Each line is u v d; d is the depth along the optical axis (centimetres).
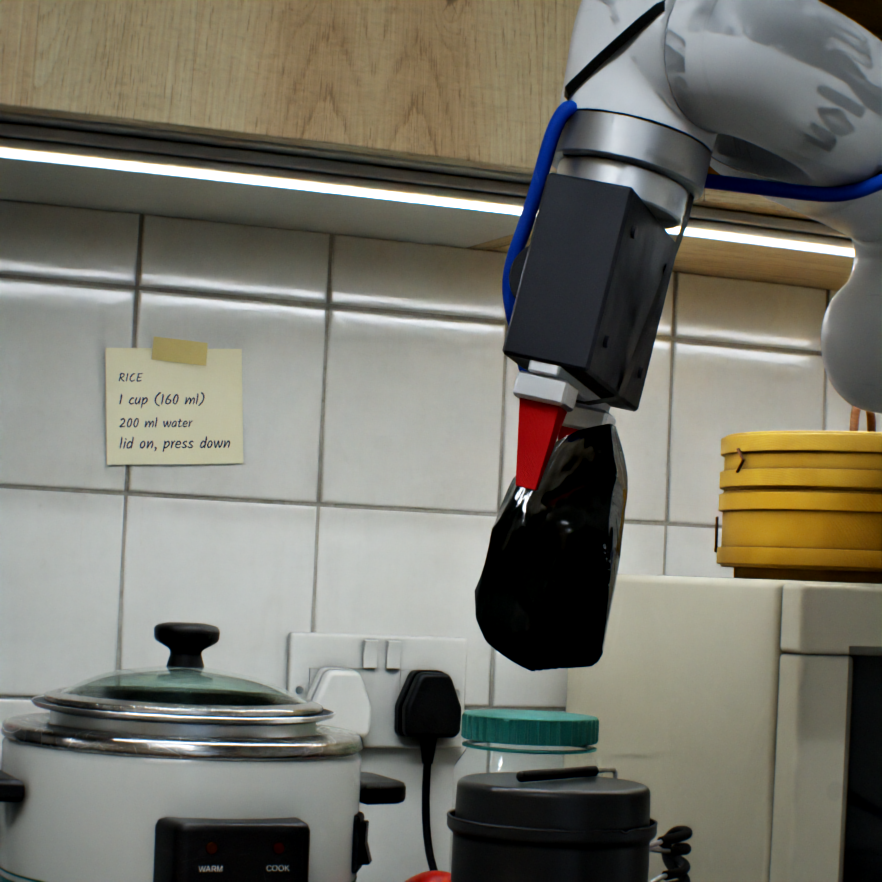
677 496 174.8
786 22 96.8
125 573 155.9
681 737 146.0
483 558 167.6
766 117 97.8
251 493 160.1
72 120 124.7
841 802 134.0
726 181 105.2
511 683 168.1
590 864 119.2
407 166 134.7
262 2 127.6
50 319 154.4
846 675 134.4
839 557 143.5
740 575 151.3
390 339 165.1
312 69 128.8
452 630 166.3
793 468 145.6
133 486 156.4
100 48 123.4
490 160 133.4
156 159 128.7
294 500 161.5
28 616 152.8
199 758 121.2
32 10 121.9
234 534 159.4
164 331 157.8
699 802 143.1
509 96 134.1
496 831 119.6
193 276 158.9
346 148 130.3
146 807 120.8
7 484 152.8
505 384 169.2
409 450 165.4
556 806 119.1
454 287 167.5
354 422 163.7
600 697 157.2
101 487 155.4
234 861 119.5
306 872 121.4
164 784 120.9
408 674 163.4
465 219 154.2
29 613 152.9
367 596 163.5
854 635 134.8
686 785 144.9
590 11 101.7
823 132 99.7
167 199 150.8
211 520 158.8
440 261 167.1
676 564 174.6
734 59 95.8
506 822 119.8
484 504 167.8
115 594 155.5
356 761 130.1
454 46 132.7
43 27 122.1
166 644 131.4
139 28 124.4
